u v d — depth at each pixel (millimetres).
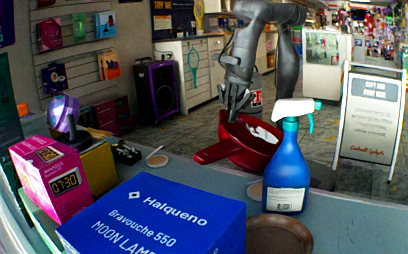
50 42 1726
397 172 1481
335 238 455
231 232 273
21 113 1207
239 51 670
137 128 2715
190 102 3002
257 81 1832
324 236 468
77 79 2167
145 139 2426
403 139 1939
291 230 497
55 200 339
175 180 736
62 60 1989
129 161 821
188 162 832
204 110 3126
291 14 776
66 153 361
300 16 836
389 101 1348
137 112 2905
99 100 2419
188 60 2760
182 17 3228
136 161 849
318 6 10258
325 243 449
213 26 3587
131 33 2621
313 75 3000
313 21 9511
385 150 1390
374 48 8714
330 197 589
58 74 1861
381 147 1406
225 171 764
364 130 1470
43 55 1817
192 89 2995
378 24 9403
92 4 2108
